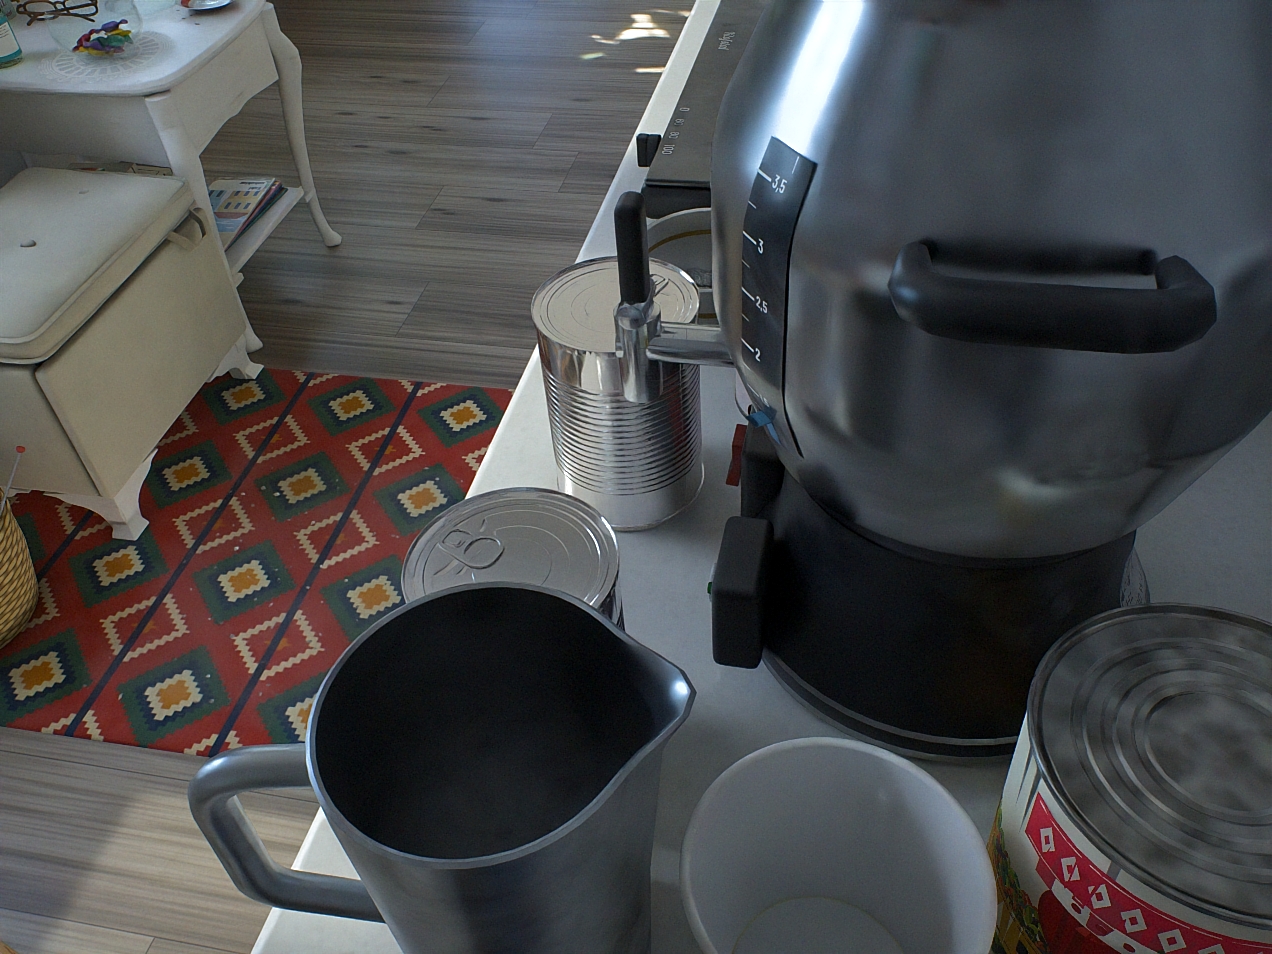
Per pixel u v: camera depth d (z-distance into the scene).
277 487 1.849
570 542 0.398
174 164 1.857
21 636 1.647
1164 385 0.299
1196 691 0.328
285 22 3.360
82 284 1.613
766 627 0.469
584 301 0.508
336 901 0.356
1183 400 0.305
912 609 0.412
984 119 0.273
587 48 3.095
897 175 0.287
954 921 0.344
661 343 0.430
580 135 2.719
